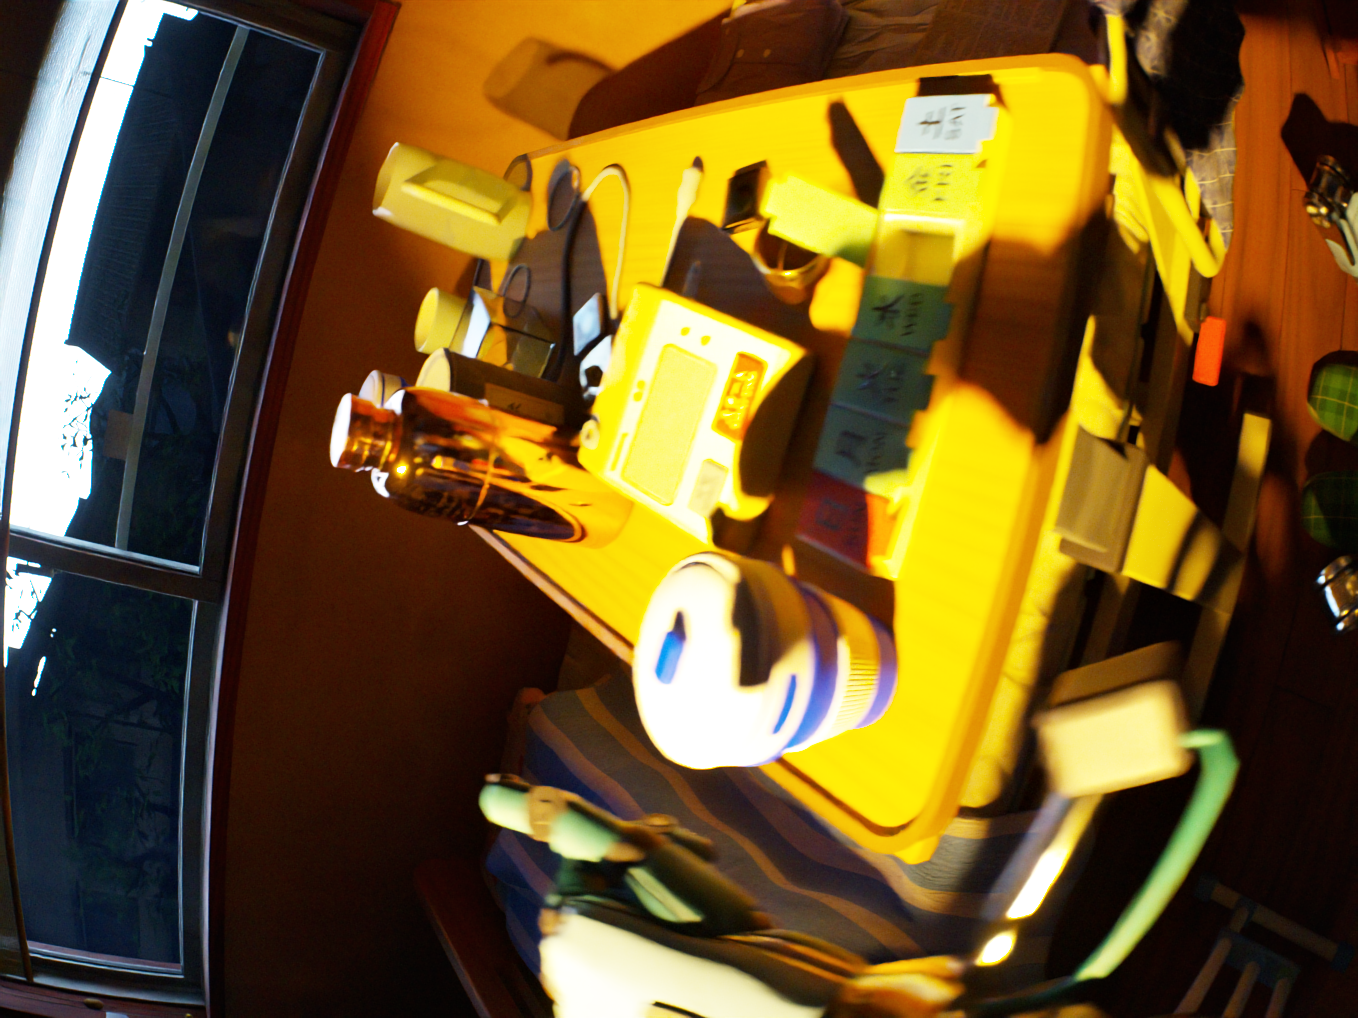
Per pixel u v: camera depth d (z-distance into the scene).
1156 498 0.468
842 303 0.466
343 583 1.199
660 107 1.345
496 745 1.421
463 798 1.401
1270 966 0.522
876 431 0.394
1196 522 0.551
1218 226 0.599
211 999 1.135
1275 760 0.705
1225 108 0.582
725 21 1.189
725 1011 0.150
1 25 0.697
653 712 0.346
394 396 0.521
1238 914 0.637
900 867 0.708
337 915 1.288
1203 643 0.760
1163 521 0.488
